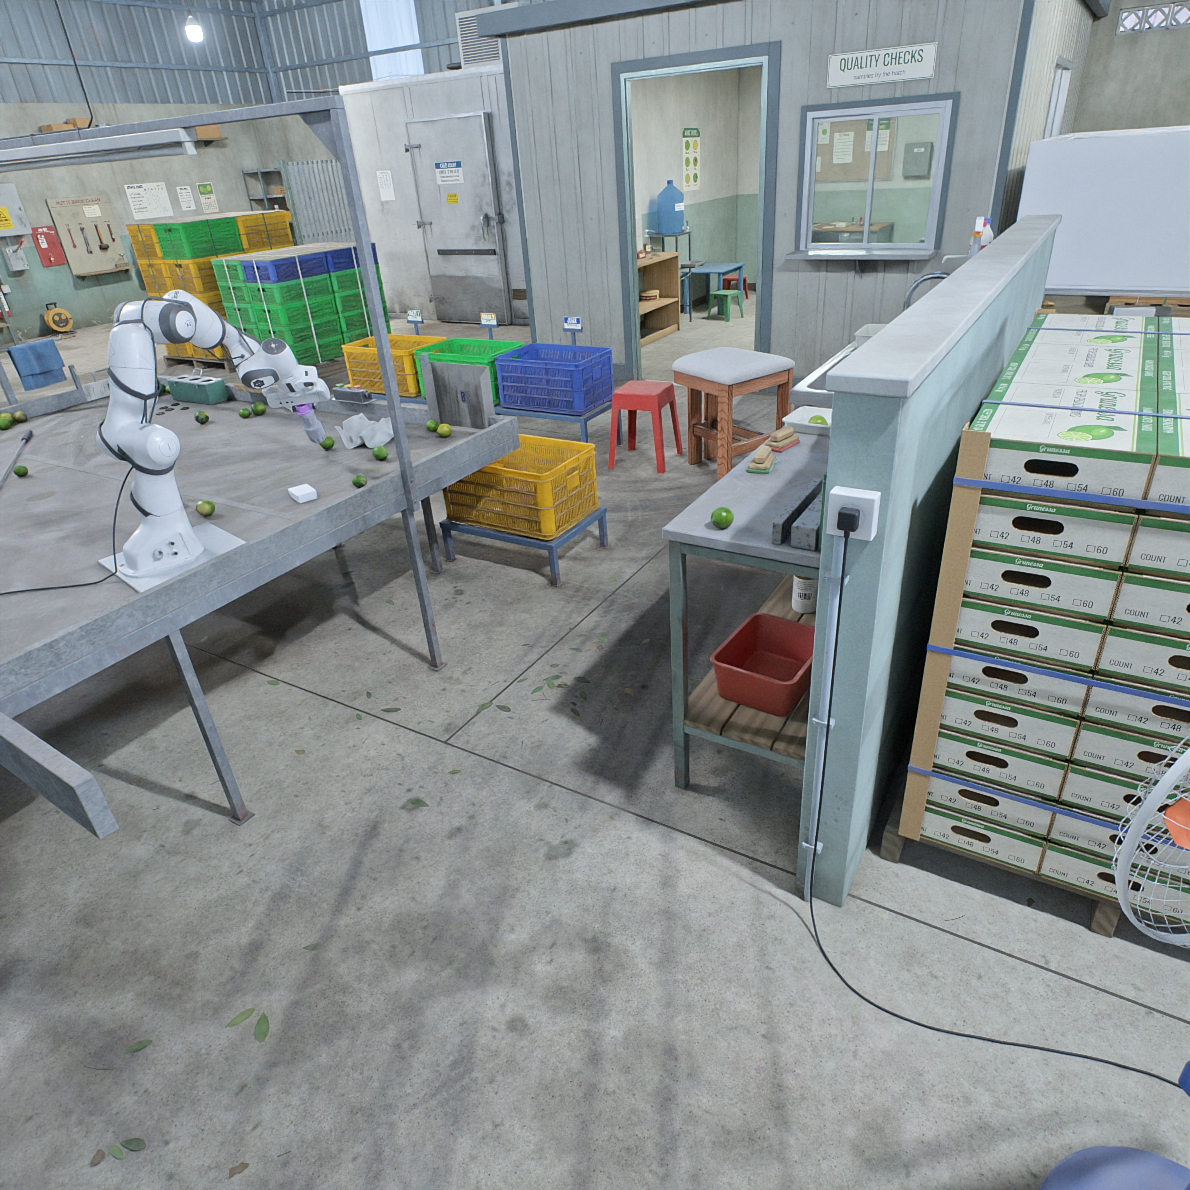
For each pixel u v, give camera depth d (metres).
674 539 1.969
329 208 9.733
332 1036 1.765
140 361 2.071
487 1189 1.484
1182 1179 1.397
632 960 1.882
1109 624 1.538
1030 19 4.286
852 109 4.892
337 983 1.879
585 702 2.772
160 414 3.751
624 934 1.945
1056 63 5.679
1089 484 1.442
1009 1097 1.565
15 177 9.869
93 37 10.390
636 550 3.788
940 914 1.937
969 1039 1.669
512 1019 1.773
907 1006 1.740
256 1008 1.836
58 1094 1.692
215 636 3.336
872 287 5.288
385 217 9.291
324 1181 1.513
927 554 2.002
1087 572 1.510
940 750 1.848
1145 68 7.347
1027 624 1.612
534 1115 1.593
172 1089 1.685
